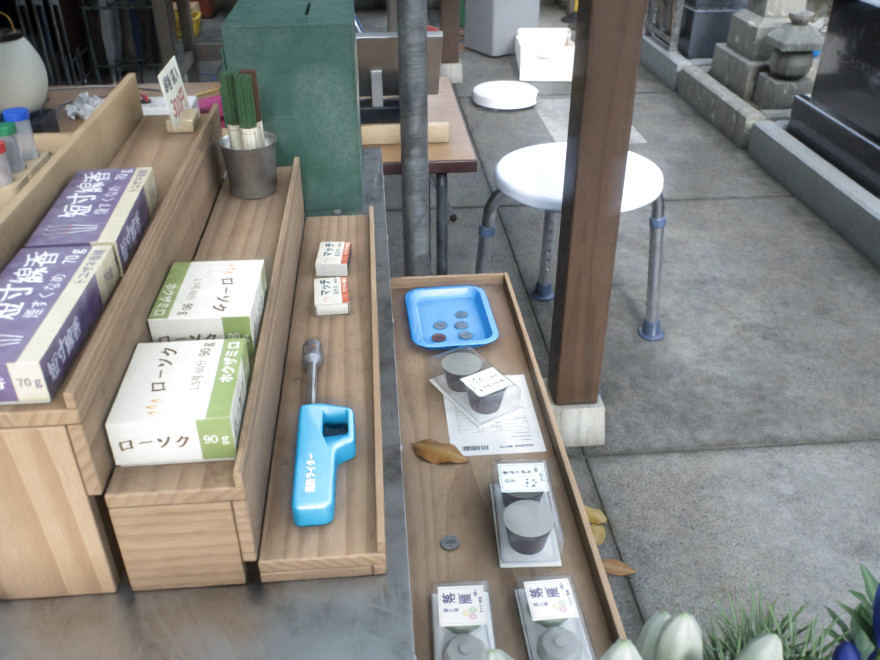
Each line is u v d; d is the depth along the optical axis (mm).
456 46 4719
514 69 5071
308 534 594
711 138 3971
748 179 3517
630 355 2362
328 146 1086
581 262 1772
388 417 746
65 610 564
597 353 1904
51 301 539
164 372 580
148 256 658
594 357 1909
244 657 532
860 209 2908
